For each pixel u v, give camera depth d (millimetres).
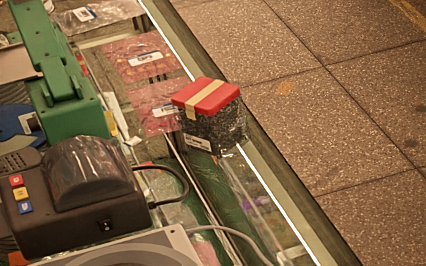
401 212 2535
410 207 2545
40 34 1436
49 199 1232
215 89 1330
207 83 1344
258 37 3313
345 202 2594
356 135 2817
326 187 2652
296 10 3424
